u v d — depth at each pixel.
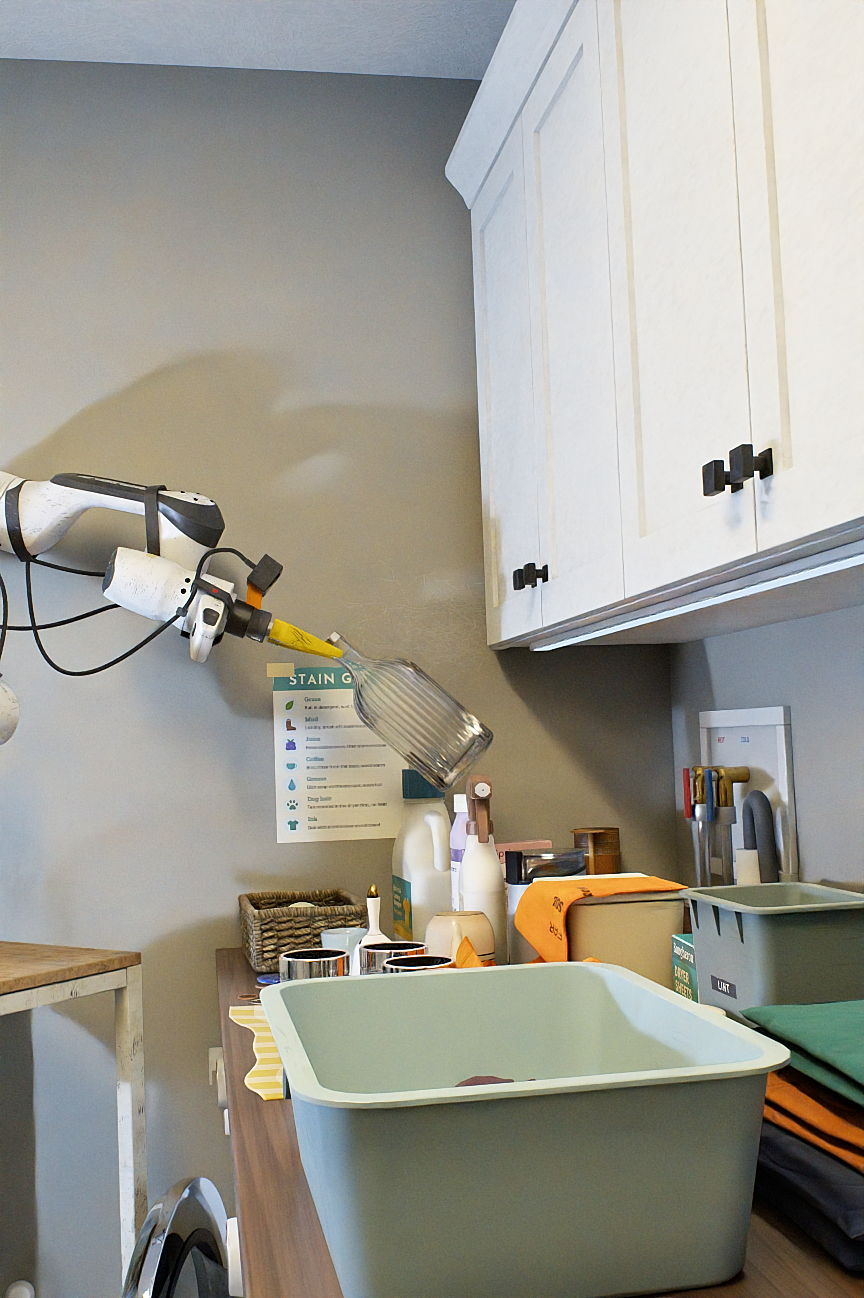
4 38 2.094
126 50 2.147
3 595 1.878
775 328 1.065
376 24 2.098
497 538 2.094
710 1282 0.753
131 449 2.146
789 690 1.815
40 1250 2.040
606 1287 0.740
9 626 1.955
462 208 2.267
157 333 2.166
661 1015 0.945
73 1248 2.048
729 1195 0.753
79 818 2.094
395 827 2.175
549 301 1.760
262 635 1.885
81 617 1.954
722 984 1.167
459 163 2.120
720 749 2.050
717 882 2.083
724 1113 0.748
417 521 2.217
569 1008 1.087
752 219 1.101
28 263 2.139
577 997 1.087
